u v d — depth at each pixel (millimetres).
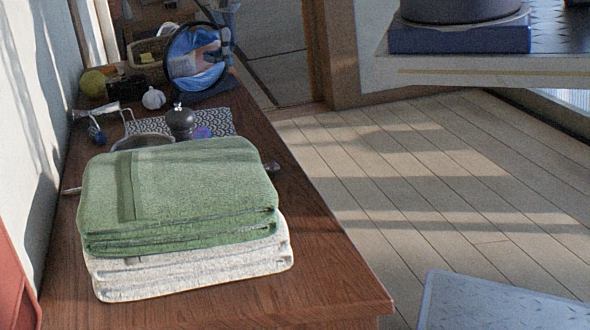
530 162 1890
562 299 1177
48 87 1070
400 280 1548
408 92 2531
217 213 607
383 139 2268
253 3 4989
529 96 2186
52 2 1344
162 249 632
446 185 1888
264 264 638
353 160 2177
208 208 616
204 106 1146
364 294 574
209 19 4846
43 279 737
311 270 626
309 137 2437
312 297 588
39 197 823
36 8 1119
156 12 3895
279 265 634
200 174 683
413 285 1520
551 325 1126
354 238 1756
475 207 1750
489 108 2286
